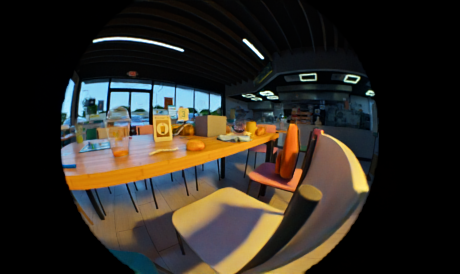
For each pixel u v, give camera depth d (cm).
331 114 379.8
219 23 186.3
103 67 220.2
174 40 230.8
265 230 30.4
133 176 21.9
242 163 219.9
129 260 10.1
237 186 137.1
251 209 43.1
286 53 270.8
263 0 98.4
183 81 493.4
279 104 807.7
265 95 636.6
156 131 56.5
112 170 18.1
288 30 175.3
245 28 195.3
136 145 44.9
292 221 5.8
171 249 47.1
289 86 407.1
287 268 25.3
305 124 268.3
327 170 13.3
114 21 67.2
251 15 141.2
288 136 60.9
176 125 96.0
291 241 7.2
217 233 30.9
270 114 891.2
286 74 309.3
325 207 5.5
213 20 172.7
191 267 35.3
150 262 13.8
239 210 43.0
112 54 185.7
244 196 53.2
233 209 43.9
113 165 20.7
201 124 76.9
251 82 566.8
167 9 120.6
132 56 241.7
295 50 246.1
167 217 78.4
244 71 481.6
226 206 46.0
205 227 33.5
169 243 52.0
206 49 313.0
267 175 75.5
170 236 58.7
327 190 8.3
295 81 352.0
